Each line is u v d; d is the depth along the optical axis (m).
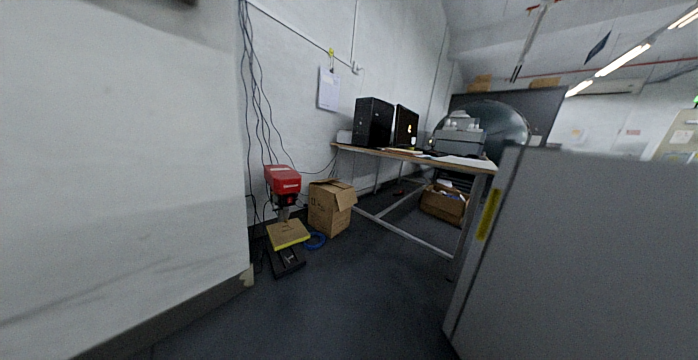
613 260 0.302
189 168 0.522
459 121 1.543
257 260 0.944
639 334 0.274
